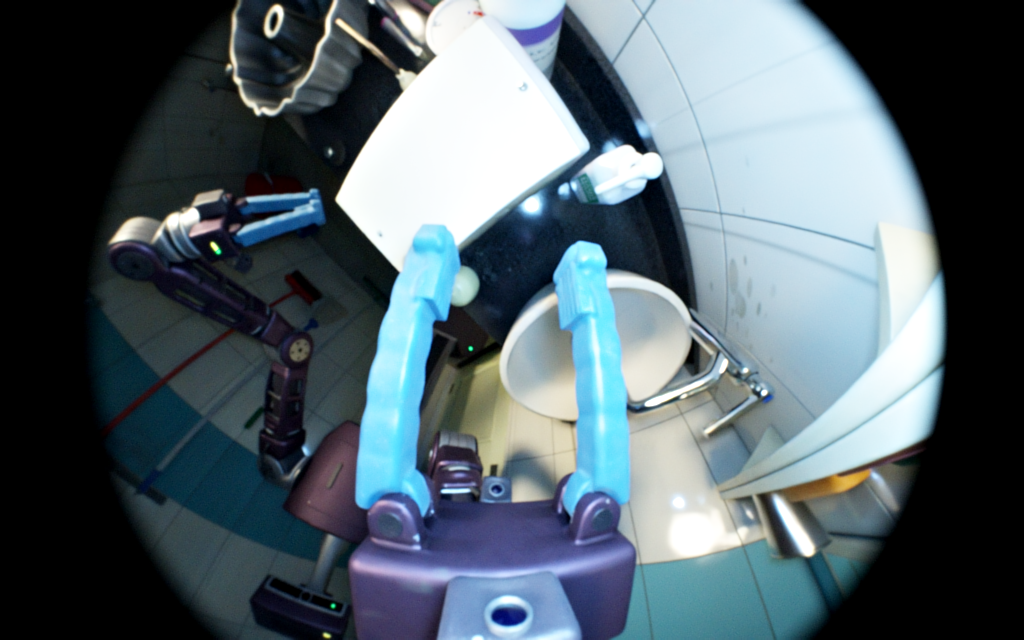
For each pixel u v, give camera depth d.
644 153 0.161
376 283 1.196
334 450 0.333
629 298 0.316
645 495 0.296
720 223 0.134
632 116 0.133
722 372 0.160
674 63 0.060
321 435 0.640
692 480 0.254
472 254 0.322
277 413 0.262
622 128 0.159
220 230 0.089
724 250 0.149
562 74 0.147
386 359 0.061
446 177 0.122
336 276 1.066
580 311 0.078
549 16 0.058
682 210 0.182
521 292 0.360
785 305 0.093
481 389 1.190
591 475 0.060
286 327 0.264
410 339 0.065
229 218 0.100
